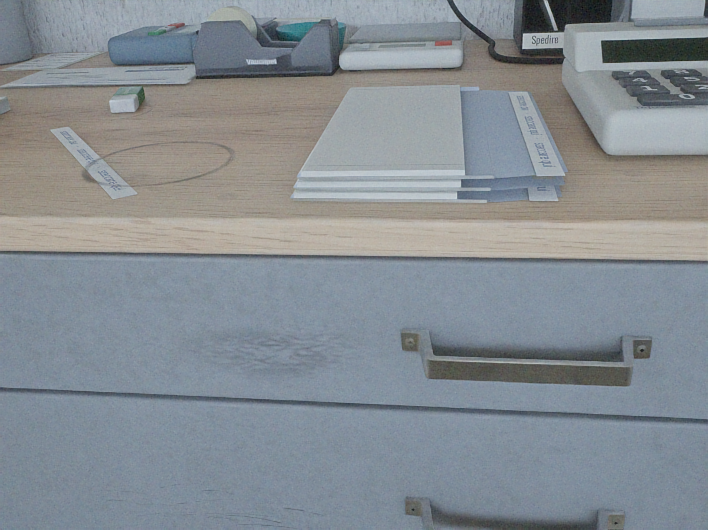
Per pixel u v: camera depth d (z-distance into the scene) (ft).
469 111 1.718
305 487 1.505
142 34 2.816
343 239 1.236
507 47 2.767
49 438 1.547
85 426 1.517
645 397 1.291
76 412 1.503
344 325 1.313
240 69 2.447
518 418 1.352
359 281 1.268
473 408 1.358
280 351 1.359
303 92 2.195
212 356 1.387
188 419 1.467
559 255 1.193
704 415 1.290
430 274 1.242
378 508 1.502
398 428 1.401
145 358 1.413
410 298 1.269
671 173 1.354
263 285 1.300
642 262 1.187
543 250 1.193
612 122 1.392
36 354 1.448
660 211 1.186
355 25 3.066
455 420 1.373
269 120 1.892
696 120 1.366
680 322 1.216
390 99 1.804
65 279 1.356
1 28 2.949
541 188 1.302
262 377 1.393
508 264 1.215
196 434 1.483
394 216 1.225
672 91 1.512
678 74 1.615
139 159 1.619
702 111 1.367
